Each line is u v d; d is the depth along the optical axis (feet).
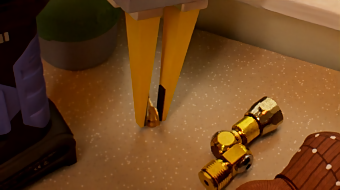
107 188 1.706
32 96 1.530
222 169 1.712
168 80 1.802
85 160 1.758
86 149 1.784
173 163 1.784
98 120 1.858
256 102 1.870
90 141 1.804
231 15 2.176
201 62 2.066
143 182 1.731
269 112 1.843
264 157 1.834
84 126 1.838
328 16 1.966
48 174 1.715
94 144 1.798
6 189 1.625
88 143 1.798
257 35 2.198
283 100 1.993
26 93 1.515
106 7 1.868
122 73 1.995
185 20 1.726
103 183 1.715
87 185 1.705
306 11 1.979
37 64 1.499
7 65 1.428
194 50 2.100
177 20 1.718
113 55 2.043
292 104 1.986
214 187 1.695
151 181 1.736
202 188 1.739
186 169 1.776
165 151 1.809
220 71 2.048
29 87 1.507
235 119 1.919
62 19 1.819
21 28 1.392
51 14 1.813
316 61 2.194
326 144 1.602
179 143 1.834
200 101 1.952
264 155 1.839
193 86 1.991
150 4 1.549
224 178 1.711
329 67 2.193
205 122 1.898
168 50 1.778
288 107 1.975
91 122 1.850
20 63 1.447
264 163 1.820
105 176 1.730
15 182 1.629
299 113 1.964
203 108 1.934
